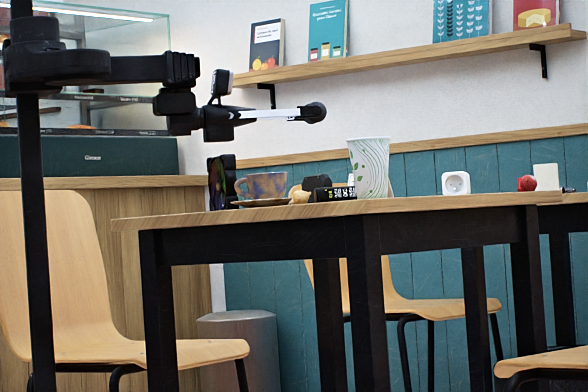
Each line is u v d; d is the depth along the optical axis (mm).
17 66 2459
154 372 2854
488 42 4589
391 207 2501
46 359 2552
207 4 5452
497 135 4677
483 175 4725
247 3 5333
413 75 4898
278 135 5258
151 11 5629
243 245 2707
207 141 2691
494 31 4703
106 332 3519
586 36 4499
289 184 5216
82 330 3462
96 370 3138
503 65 4686
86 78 2432
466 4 4710
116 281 5074
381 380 2513
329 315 3242
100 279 3570
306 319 5182
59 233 3500
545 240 4592
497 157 4694
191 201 5410
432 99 4853
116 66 2562
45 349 2552
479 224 2796
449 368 4820
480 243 2794
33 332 2549
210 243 2762
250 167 5313
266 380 5029
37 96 2568
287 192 5222
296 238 2621
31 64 2437
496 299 4329
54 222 3497
